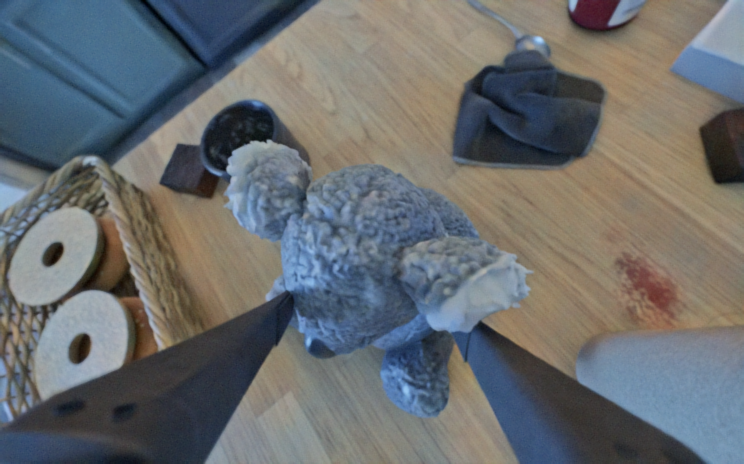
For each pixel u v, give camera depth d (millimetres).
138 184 409
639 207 274
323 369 289
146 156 421
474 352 124
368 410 271
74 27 1291
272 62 424
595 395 84
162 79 1624
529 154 306
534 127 291
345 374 284
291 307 148
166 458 59
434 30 381
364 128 360
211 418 76
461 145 312
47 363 283
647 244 264
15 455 56
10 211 337
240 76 429
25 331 324
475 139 308
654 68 309
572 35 339
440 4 392
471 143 308
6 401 283
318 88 393
